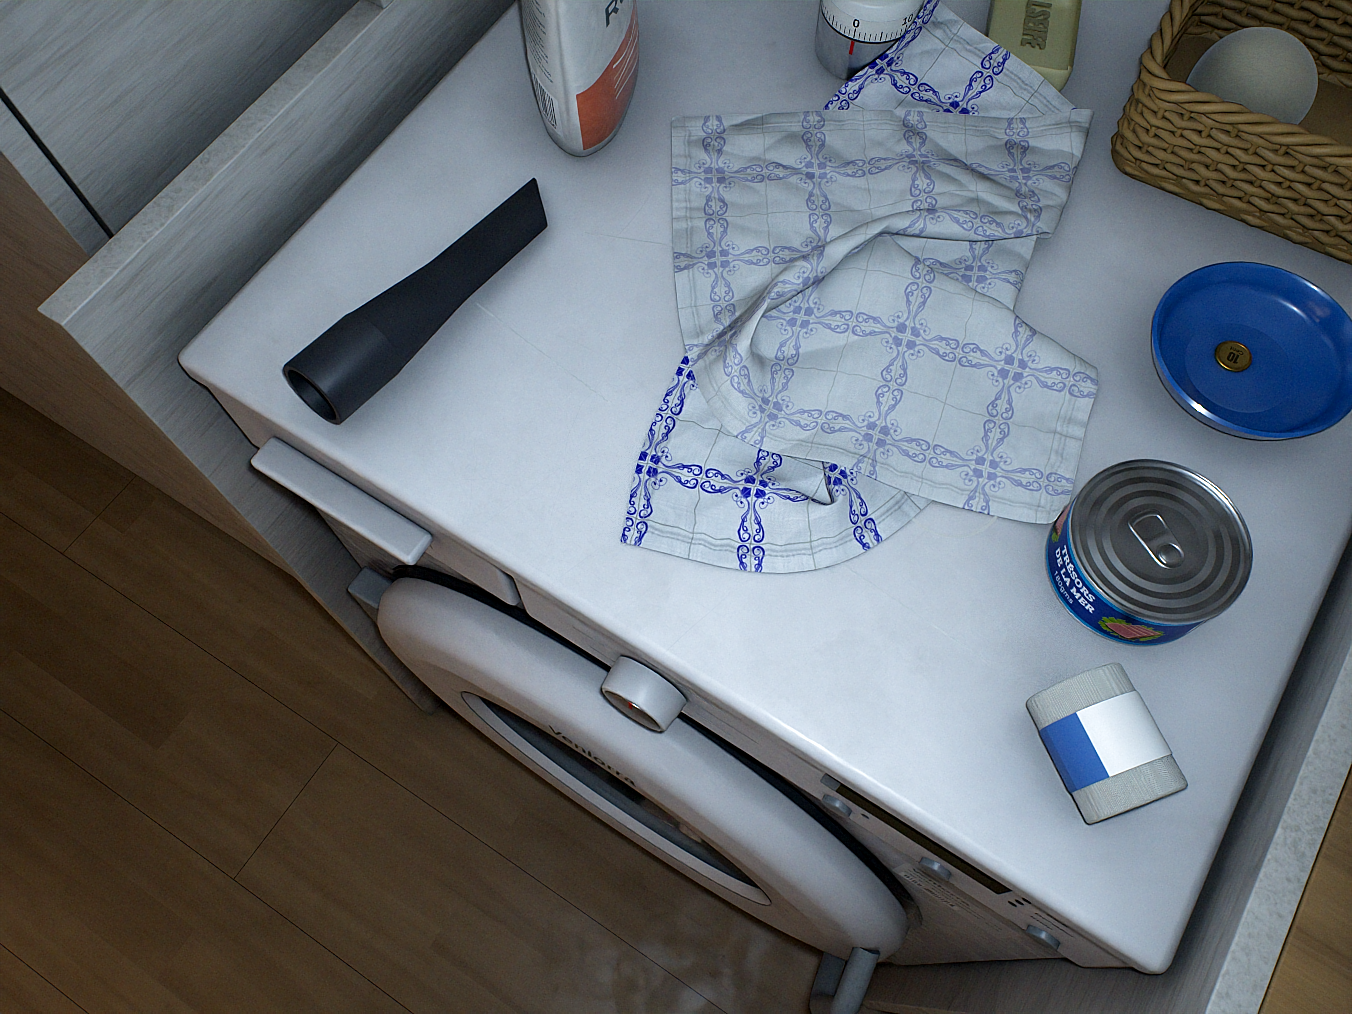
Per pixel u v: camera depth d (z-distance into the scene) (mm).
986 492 572
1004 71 668
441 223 644
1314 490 575
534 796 1336
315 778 1344
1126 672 535
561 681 668
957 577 555
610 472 578
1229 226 644
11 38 498
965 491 572
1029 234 621
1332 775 482
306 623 1425
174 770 1349
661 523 565
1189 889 495
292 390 598
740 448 582
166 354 626
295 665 1402
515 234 624
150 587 1444
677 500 570
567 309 620
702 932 1274
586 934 1273
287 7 627
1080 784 481
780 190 651
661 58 696
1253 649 540
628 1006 1243
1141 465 539
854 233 597
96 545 1468
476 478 577
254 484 769
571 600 551
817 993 868
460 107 680
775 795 664
